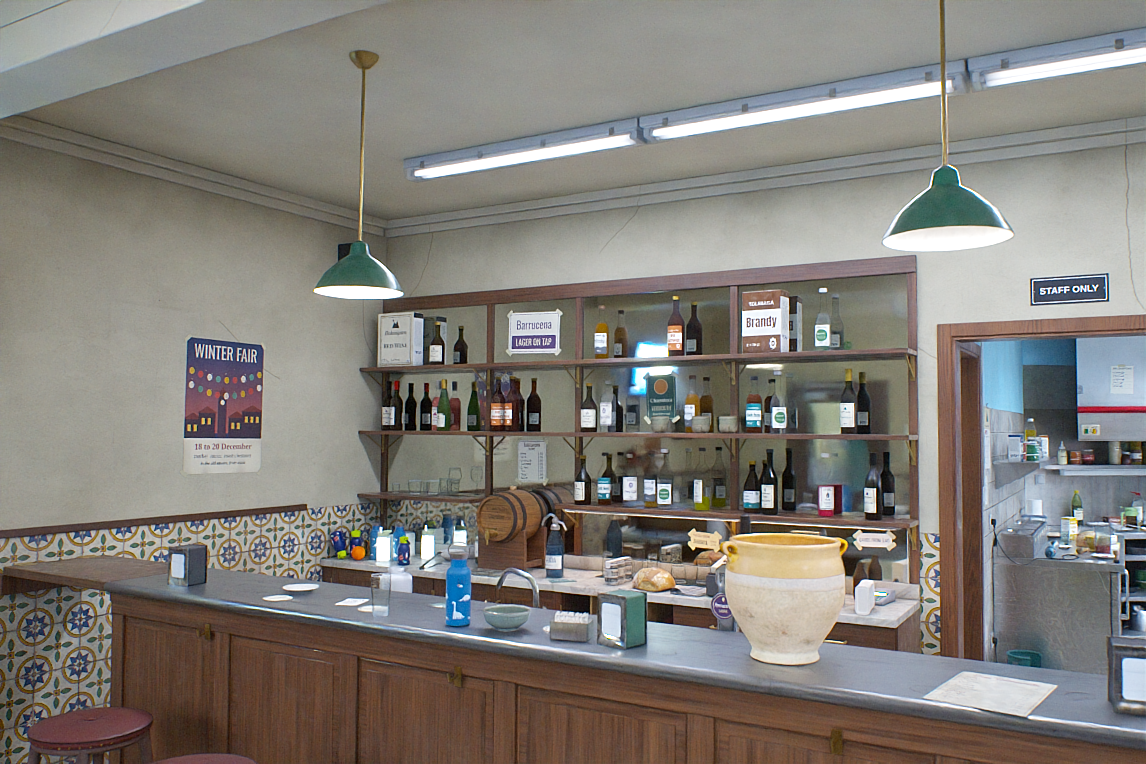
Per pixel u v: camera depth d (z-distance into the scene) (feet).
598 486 16.127
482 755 8.545
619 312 16.526
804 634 7.461
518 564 16.157
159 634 10.931
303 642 9.692
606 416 15.897
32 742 8.952
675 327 15.411
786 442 14.895
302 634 9.704
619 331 16.509
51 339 13.271
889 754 6.760
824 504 14.172
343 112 12.606
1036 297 13.182
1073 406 24.983
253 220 16.427
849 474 14.371
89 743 8.896
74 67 8.980
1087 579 17.716
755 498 14.669
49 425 13.222
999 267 13.458
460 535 18.055
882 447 14.140
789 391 14.909
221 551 15.706
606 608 8.218
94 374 13.822
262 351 16.539
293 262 17.204
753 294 14.748
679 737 7.589
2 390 12.670
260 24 8.014
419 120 12.924
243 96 12.003
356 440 18.523
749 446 15.203
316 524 17.564
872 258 14.285
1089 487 24.922
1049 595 18.030
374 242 19.080
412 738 8.963
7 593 12.525
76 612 13.503
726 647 8.170
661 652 7.974
